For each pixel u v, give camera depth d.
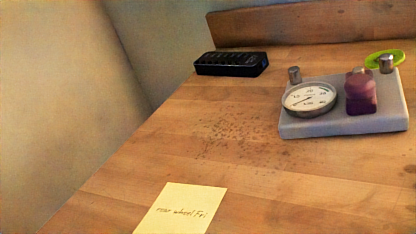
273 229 0.356
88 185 0.499
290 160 0.426
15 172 0.706
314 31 0.629
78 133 0.816
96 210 0.453
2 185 0.687
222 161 0.460
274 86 0.568
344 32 0.606
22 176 0.717
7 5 0.675
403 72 0.502
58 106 0.772
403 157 0.382
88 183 0.503
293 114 0.447
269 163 0.433
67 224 0.448
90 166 0.848
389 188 0.356
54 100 0.764
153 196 0.444
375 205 0.345
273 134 0.474
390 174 0.369
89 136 0.841
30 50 0.716
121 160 0.525
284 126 0.446
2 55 0.673
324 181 0.387
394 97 0.428
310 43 0.646
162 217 0.411
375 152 0.399
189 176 0.455
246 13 0.668
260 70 0.607
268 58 0.650
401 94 0.430
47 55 0.745
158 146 0.527
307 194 0.379
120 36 0.889
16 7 0.689
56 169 0.777
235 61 0.613
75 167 0.815
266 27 0.667
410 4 0.536
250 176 0.424
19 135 0.708
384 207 0.341
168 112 0.597
